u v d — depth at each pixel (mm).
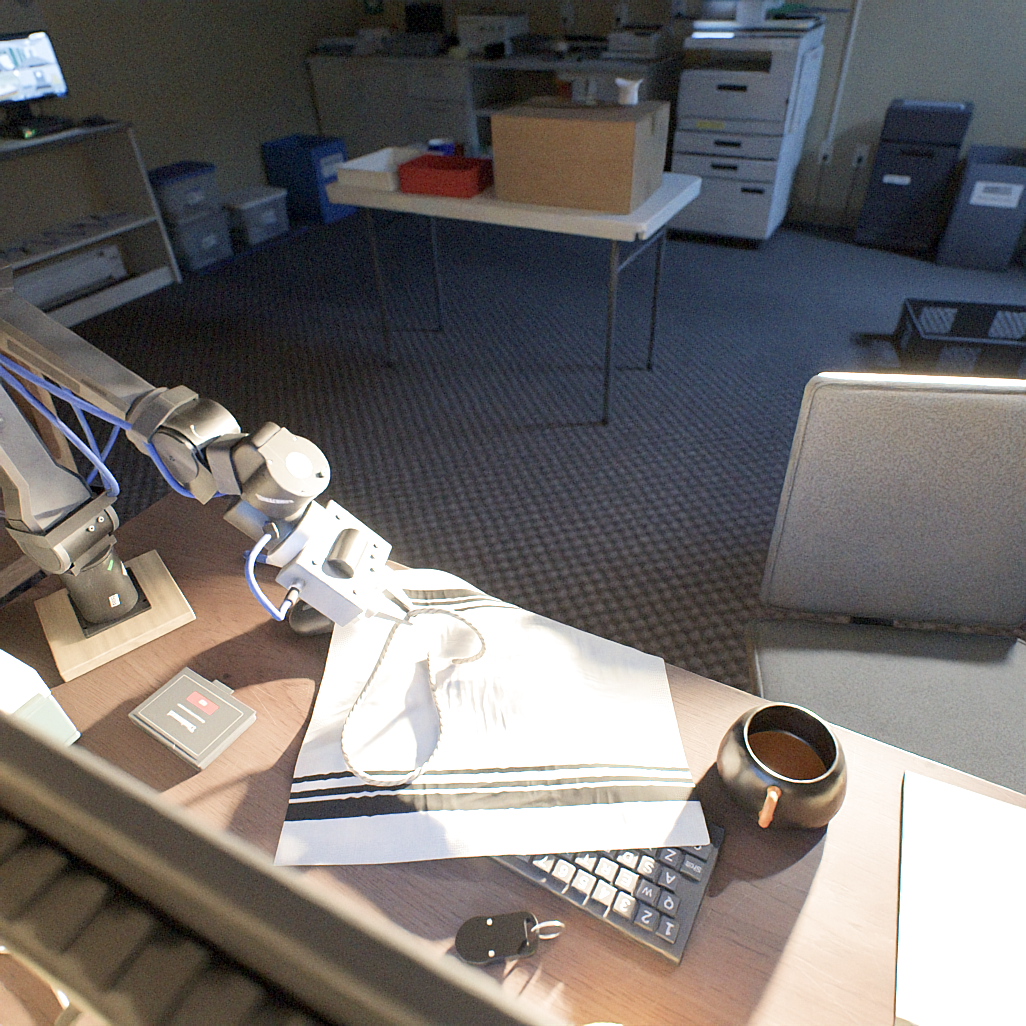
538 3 4381
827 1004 533
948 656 1129
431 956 198
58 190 3574
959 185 3602
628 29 3976
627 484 2294
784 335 3116
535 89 4673
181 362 3109
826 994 538
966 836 624
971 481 1022
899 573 1118
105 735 743
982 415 960
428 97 4426
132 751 727
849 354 2955
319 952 199
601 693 763
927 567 1103
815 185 4226
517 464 2403
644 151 2099
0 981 563
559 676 768
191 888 215
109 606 836
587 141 2052
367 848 637
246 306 3588
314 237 4440
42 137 3156
